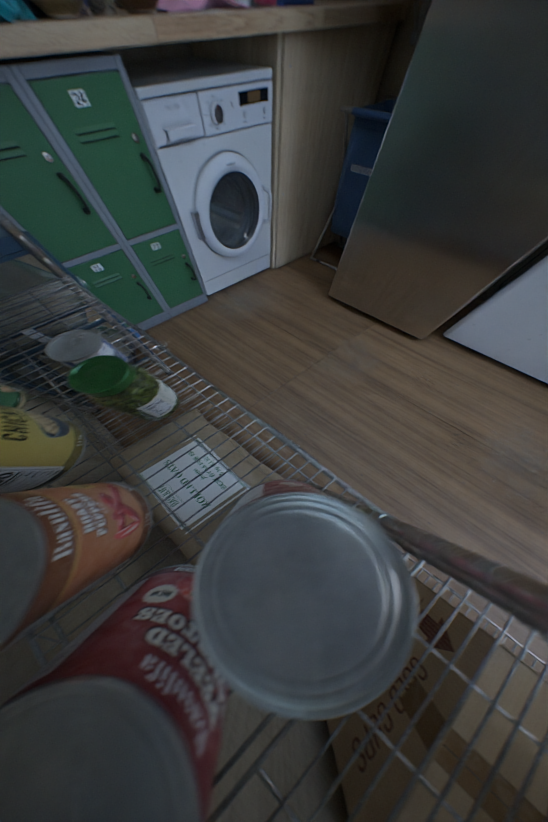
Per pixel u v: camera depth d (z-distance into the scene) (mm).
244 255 1263
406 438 931
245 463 534
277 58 713
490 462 884
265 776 197
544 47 438
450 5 463
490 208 645
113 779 109
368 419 972
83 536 185
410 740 298
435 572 721
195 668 150
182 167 789
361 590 142
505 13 437
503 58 471
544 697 298
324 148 1030
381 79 945
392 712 334
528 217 614
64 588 164
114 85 559
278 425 961
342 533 157
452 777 194
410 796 261
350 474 865
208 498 484
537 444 917
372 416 979
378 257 949
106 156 643
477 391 1036
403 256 886
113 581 379
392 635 133
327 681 124
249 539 156
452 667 227
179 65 749
